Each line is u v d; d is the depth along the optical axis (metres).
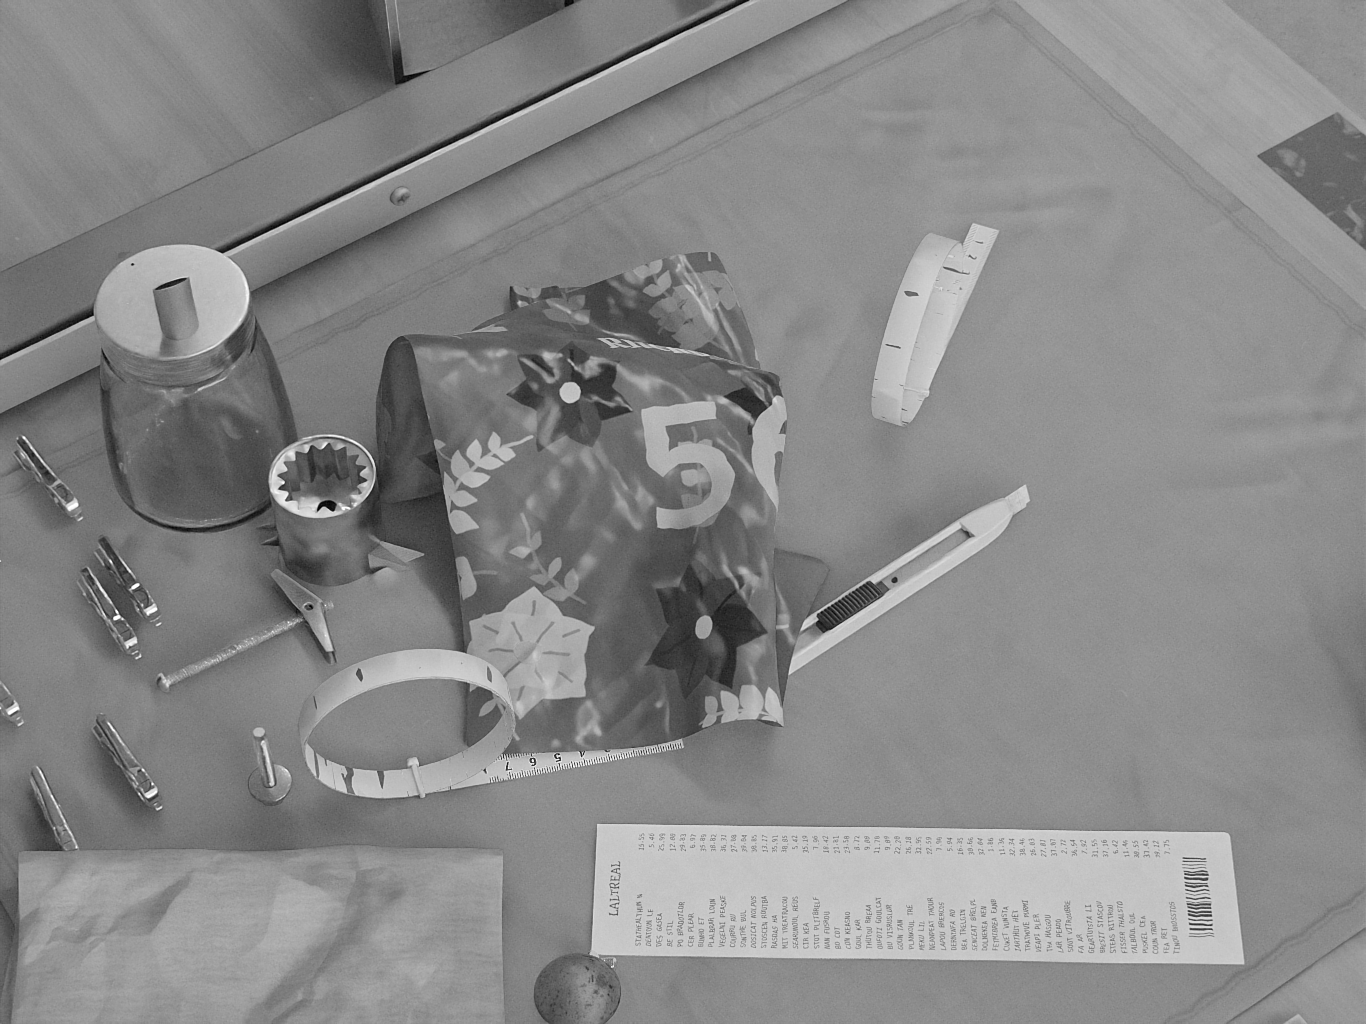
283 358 1.324
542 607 1.217
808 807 1.176
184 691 1.213
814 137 1.408
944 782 1.182
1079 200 1.379
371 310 1.342
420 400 1.236
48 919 1.128
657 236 1.368
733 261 1.358
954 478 1.278
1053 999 1.122
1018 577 1.245
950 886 1.152
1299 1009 1.120
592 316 1.325
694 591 1.193
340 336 1.332
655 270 1.321
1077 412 1.300
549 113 1.382
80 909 1.128
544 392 1.213
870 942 1.137
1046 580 1.244
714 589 1.188
